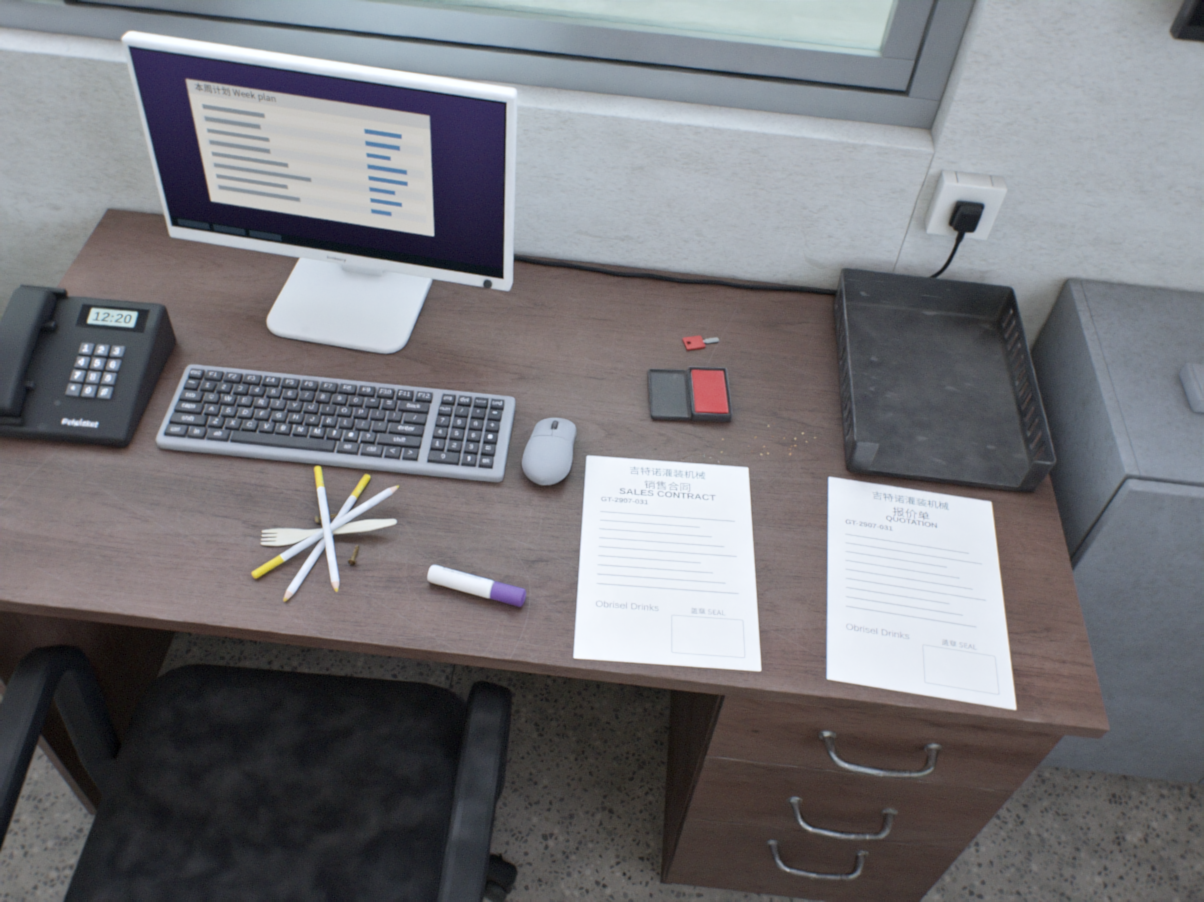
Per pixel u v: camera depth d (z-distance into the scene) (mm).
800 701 1201
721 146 1489
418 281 1577
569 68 1477
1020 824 1888
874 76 1454
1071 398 1527
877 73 1450
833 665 1212
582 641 1212
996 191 1462
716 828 1539
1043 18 1313
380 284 1567
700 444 1419
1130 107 1388
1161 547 1409
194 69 1291
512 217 1374
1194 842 1887
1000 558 1328
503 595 1226
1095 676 1226
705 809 1493
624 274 1628
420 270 1449
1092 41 1328
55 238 1732
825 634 1240
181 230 1467
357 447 1352
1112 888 1825
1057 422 1566
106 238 1613
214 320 1513
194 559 1251
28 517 1275
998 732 1251
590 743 1936
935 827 1465
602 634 1219
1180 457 1363
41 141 1592
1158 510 1354
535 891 1760
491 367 1488
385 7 1446
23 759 1211
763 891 1708
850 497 1375
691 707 1599
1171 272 1575
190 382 1401
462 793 1208
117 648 1787
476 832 1191
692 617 1242
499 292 1591
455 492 1341
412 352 1497
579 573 1272
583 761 1913
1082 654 1244
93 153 1599
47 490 1302
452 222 1385
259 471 1342
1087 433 1462
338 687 1509
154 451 1353
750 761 1370
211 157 1375
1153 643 1577
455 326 1537
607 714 1975
